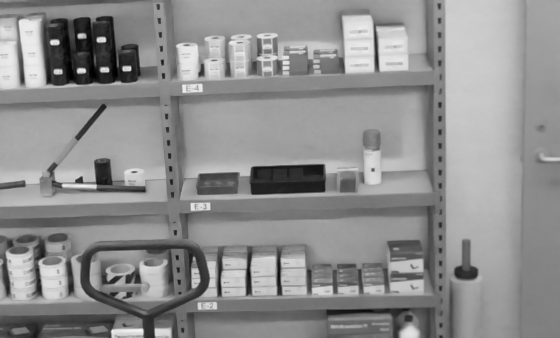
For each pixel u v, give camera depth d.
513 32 4.497
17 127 4.832
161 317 4.887
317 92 4.651
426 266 4.821
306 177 4.706
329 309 4.770
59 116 4.798
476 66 4.552
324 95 4.652
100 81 4.496
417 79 4.334
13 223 4.963
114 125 4.784
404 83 4.344
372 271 4.699
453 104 4.607
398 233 4.791
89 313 4.768
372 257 4.835
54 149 4.843
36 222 4.950
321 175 4.709
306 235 4.837
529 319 4.601
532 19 4.252
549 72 4.298
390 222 4.781
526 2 4.239
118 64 4.705
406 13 4.520
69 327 5.007
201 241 4.895
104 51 4.455
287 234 4.845
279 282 4.795
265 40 4.464
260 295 4.685
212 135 4.751
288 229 4.838
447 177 4.698
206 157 4.782
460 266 4.732
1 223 4.969
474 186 4.697
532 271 4.539
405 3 4.509
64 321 5.076
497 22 4.492
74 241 4.958
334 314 4.726
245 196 4.574
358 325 4.679
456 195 4.717
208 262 4.729
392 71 4.354
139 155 4.811
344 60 4.432
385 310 4.725
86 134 4.808
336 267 4.865
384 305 4.618
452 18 4.506
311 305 4.652
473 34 4.516
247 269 4.831
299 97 4.665
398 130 4.662
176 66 4.658
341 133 4.691
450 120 4.627
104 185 4.714
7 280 4.939
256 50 4.627
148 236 4.914
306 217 4.814
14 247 4.832
